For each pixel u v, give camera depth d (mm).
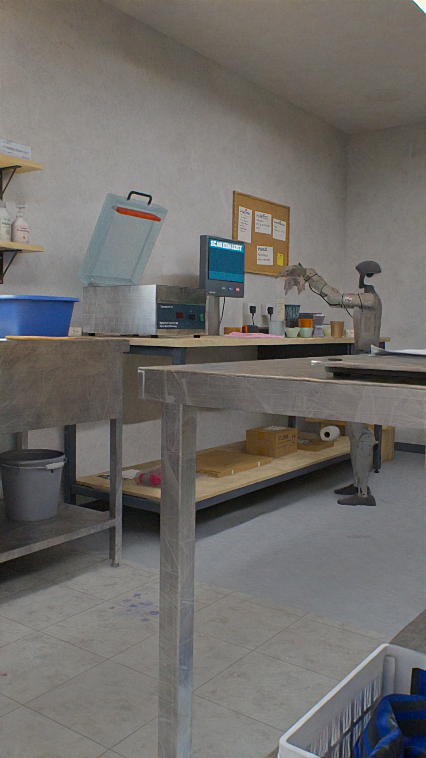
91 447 3460
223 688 1848
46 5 3087
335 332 4022
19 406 2292
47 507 2689
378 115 5080
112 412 2648
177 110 3848
